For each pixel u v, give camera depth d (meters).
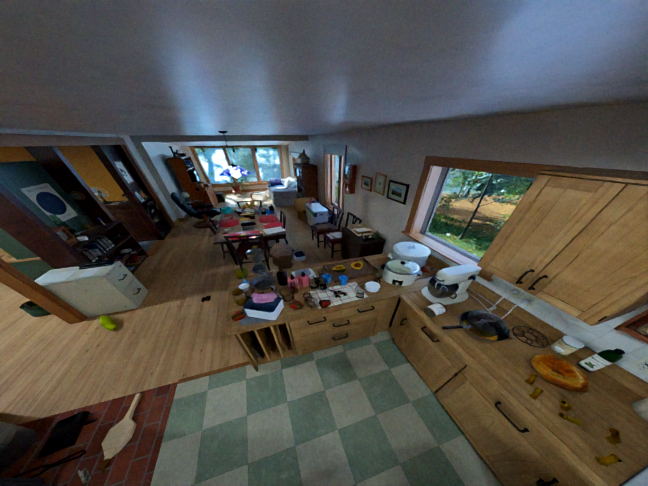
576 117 1.000
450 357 1.356
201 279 3.171
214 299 2.765
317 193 5.363
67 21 0.252
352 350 2.076
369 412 1.601
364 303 1.620
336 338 1.938
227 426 1.529
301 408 1.629
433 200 2.142
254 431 1.502
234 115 1.160
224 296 2.818
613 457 0.783
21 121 1.373
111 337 2.238
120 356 2.038
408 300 1.633
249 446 1.428
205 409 1.628
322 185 4.929
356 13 0.241
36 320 2.462
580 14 0.247
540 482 0.943
